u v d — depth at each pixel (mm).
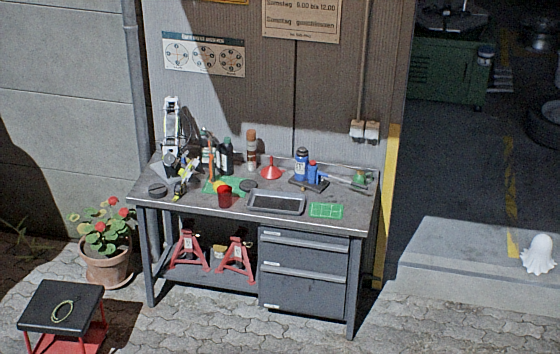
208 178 4285
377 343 4447
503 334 4518
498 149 6134
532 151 6113
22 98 4603
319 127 4238
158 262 4744
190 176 4092
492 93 6879
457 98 6648
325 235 4050
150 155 4558
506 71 6892
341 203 4112
